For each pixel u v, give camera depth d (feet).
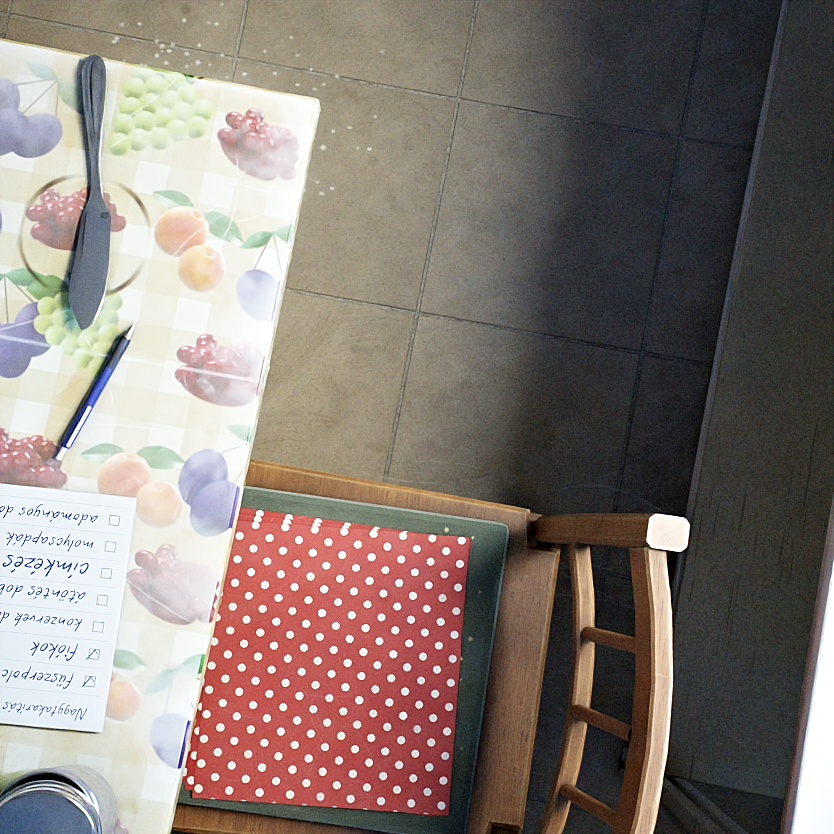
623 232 6.686
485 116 6.739
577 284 6.657
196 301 4.140
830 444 5.811
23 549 4.040
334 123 6.728
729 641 5.722
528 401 6.596
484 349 6.620
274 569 4.922
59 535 4.046
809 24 5.997
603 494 6.553
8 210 4.162
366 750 4.860
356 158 6.711
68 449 4.090
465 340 6.624
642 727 3.706
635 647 3.905
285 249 4.160
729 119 6.748
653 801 3.600
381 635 4.901
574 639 4.404
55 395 4.106
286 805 4.848
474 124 6.734
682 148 6.731
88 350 4.121
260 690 4.878
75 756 4.000
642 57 6.776
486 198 6.697
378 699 4.878
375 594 4.916
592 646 4.339
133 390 4.110
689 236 6.686
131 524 4.051
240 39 6.773
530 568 5.012
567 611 6.494
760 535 5.768
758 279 5.881
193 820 4.911
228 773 4.848
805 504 5.784
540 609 4.997
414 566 4.928
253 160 4.187
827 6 6.006
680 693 5.698
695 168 6.721
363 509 4.959
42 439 4.092
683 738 5.680
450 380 6.603
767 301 5.871
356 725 4.868
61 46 6.753
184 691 4.021
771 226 5.905
